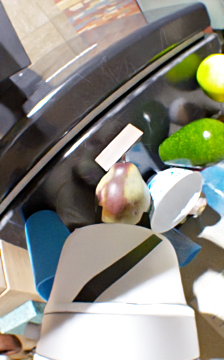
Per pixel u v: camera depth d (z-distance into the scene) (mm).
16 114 189
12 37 179
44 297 155
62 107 175
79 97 179
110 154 219
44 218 204
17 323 188
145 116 233
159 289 73
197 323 367
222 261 432
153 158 285
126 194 197
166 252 95
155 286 74
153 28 172
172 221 323
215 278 414
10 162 174
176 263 96
